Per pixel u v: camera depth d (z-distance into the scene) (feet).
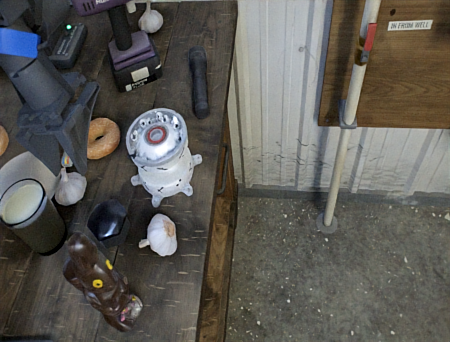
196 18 3.374
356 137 4.725
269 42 3.900
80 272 1.635
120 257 2.260
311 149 4.980
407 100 4.051
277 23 3.735
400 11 3.358
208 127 2.709
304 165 5.128
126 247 2.290
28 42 1.659
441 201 5.310
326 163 5.144
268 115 4.636
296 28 3.750
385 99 4.076
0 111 3.020
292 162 5.214
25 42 1.648
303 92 4.284
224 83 2.919
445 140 4.580
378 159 4.952
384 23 3.457
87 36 3.402
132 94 2.964
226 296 4.380
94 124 2.716
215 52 3.114
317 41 3.751
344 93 4.085
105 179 2.569
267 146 5.033
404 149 4.756
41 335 2.073
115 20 2.641
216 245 4.648
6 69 1.682
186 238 2.280
